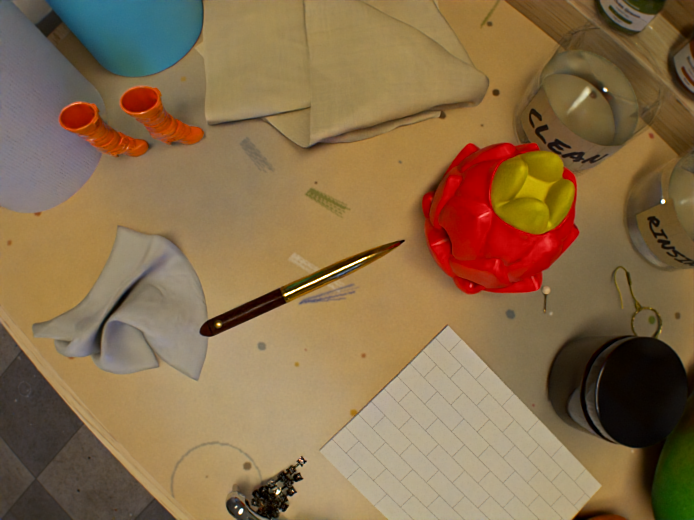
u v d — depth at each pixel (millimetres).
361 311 325
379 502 304
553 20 336
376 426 311
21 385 1175
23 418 1163
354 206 335
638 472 309
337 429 315
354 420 311
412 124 343
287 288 317
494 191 226
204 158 339
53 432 1159
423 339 323
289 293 316
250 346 322
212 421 315
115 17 275
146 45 313
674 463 266
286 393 318
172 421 315
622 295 326
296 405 317
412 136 341
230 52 347
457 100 323
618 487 308
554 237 232
